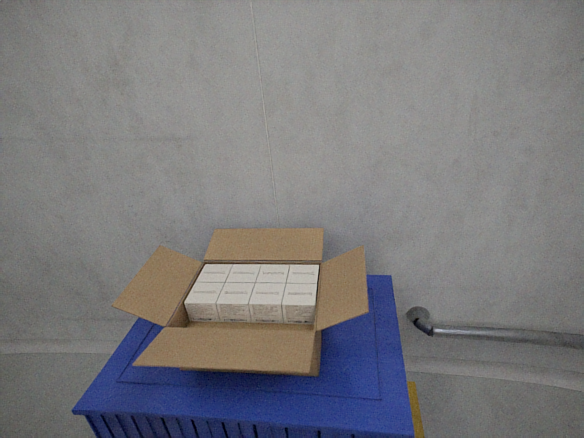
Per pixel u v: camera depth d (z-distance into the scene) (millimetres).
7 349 1431
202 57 800
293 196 949
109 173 989
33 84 890
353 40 743
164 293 731
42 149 979
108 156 962
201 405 664
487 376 1156
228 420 643
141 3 765
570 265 947
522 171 837
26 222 1119
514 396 1101
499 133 800
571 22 697
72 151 969
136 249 1120
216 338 625
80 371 1304
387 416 619
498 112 778
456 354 1169
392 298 859
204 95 843
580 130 781
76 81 870
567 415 1062
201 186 971
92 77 859
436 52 735
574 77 736
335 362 718
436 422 1046
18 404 1233
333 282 719
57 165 999
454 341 1141
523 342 997
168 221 1047
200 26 769
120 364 760
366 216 950
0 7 820
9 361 1386
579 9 689
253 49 777
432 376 1169
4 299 1315
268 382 692
